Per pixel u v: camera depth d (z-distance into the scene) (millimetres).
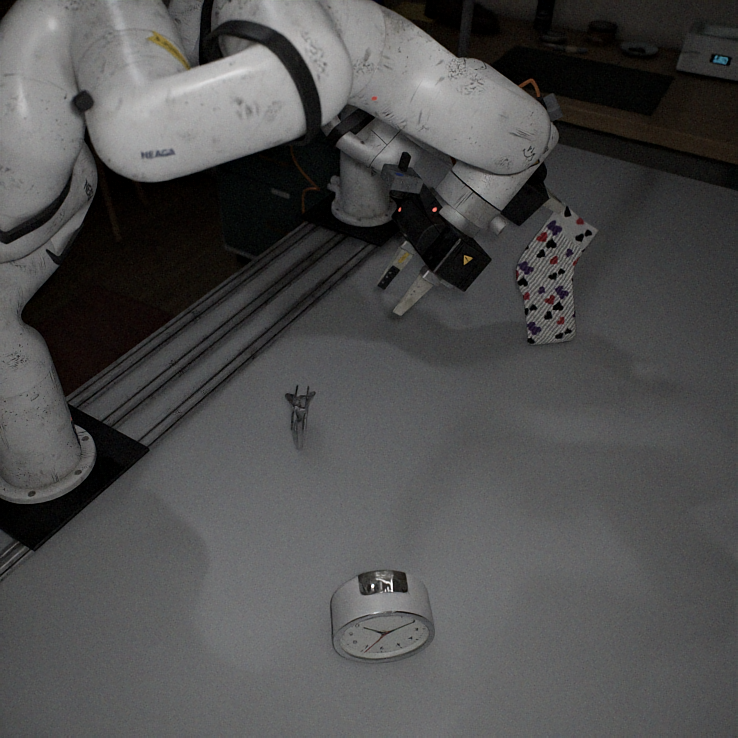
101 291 2571
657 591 807
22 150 546
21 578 790
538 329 1101
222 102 493
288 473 916
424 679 722
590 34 2047
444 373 1071
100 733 672
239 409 999
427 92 618
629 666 740
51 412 794
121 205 3050
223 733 676
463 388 1048
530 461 946
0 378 726
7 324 691
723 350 1138
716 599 803
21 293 705
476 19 2068
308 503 881
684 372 1094
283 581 799
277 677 718
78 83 527
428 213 799
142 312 2488
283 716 690
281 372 1059
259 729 680
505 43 2031
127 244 2824
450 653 743
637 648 755
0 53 522
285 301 1192
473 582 807
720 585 816
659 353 1126
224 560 817
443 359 1095
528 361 1099
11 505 831
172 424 961
